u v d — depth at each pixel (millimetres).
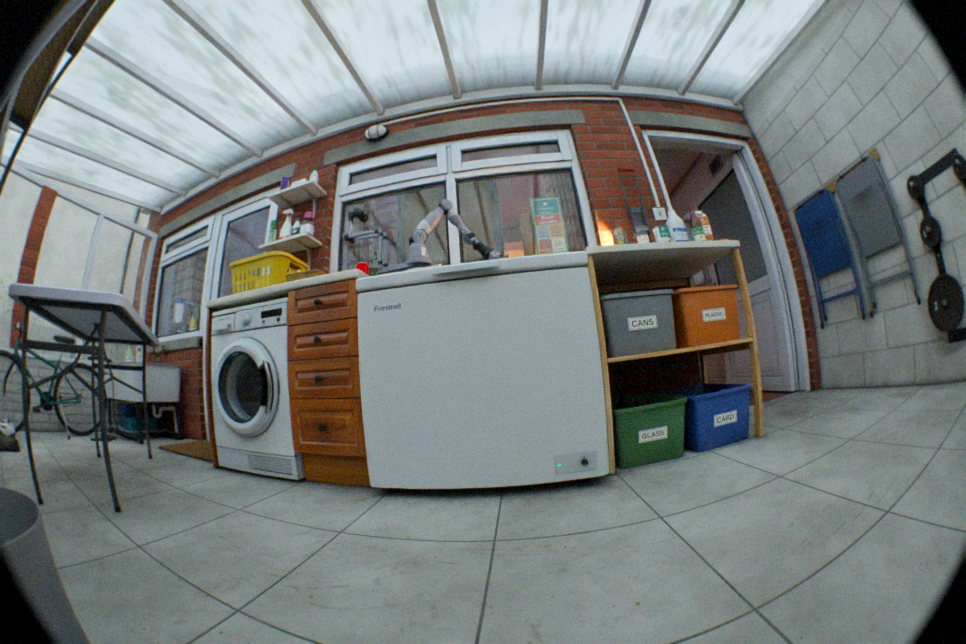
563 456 1048
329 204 2045
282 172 2163
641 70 1725
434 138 2034
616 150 1888
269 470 1226
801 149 1328
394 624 397
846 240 1104
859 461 458
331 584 502
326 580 514
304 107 2002
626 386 1675
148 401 1548
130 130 1097
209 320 1372
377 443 1122
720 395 1140
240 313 1350
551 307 1130
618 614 373
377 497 1092
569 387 1083
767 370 1989
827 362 1416
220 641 229
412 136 2056
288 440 1236
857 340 1118
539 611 425
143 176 1670
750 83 1503
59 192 880
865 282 990
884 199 699
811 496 466
